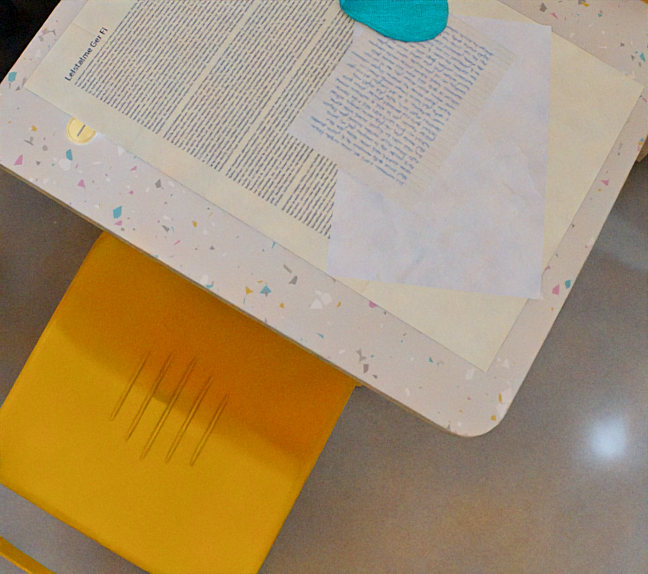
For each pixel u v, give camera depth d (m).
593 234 0.867
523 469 1.548
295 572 1.512
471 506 1.535
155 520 1.105
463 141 0.889
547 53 0.911
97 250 1.180
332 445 1.562
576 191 0.876
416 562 1.514
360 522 1.531
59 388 1.144
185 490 1.116
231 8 0.927
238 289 0.858
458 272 0.858
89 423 1.136
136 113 0.900
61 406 1.140
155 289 1.174
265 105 0.900
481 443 1.559
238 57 0.913
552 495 1.537
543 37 0.915
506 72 0.906
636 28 0.919
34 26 1.705
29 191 1.675
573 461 1.549
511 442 1.559
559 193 0.876
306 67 0.910
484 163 0.883
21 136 0.897
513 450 1.556
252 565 1.086
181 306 1.168
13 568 1.516
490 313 0.849
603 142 0.888
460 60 0.909
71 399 1.142
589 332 1.602
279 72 0.909
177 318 1.165
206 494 1.114
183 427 1.132
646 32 0.918
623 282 1.622
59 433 1.132
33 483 1.113
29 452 1.125
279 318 0.851
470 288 0.855
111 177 0.886
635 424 1.562
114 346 1.158
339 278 0.859
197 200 0.879
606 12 0.923
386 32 0.910
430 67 0.907
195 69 0.911
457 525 1.527
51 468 1.121
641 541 1.515
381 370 0.839
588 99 0.899
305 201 0.877
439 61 0.909
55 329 1.157
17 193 1.675
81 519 1.101
